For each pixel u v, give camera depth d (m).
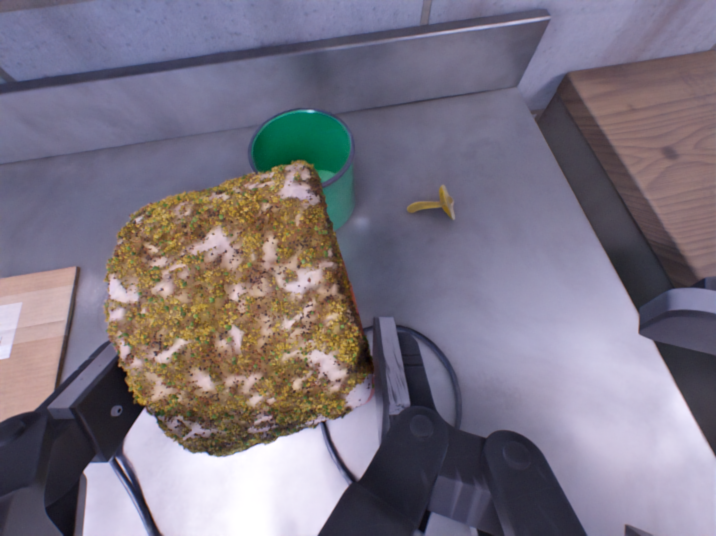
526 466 0.062
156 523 0.230
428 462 0.063
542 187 0.336
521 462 0.062
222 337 0.085
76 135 0.346
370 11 0.305
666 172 0.340
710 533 0.221
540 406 0.254
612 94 0.386
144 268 0.086
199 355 0.084
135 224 0.099
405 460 0.064
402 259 0.307
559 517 0.055
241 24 0.295
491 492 0.062
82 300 0.298
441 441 0.067
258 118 0.368
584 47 0.383
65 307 0.290
